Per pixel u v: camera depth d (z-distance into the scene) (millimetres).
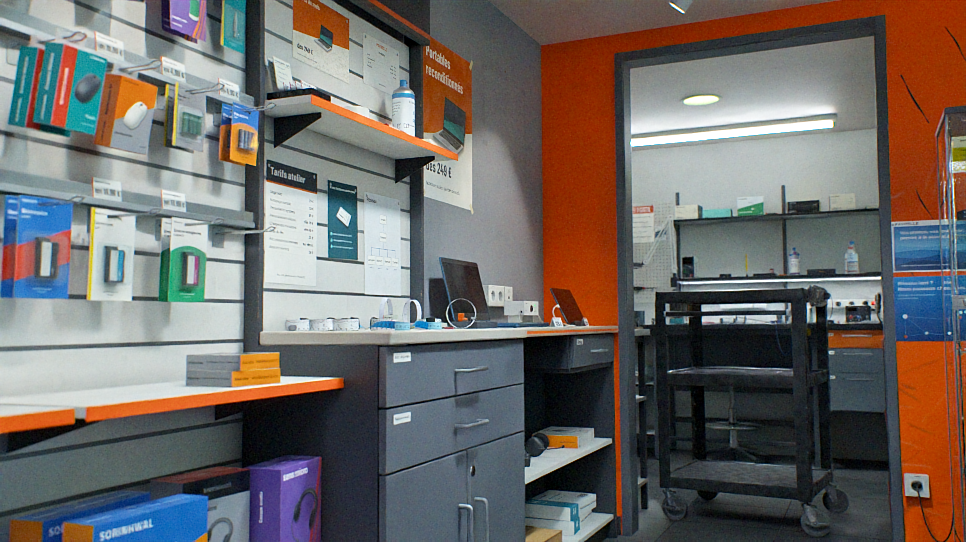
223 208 1906
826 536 3713
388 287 2598
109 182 1624
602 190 3853
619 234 3799
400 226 2680
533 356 3254
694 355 4560
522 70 3780
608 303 3814
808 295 3805
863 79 4645
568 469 3776
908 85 3380
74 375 1572
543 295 3937
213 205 1915
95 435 1610
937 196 3319
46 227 1443
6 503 1446
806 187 5985
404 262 2696
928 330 3303
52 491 1525
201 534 1487
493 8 3500
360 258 2462
